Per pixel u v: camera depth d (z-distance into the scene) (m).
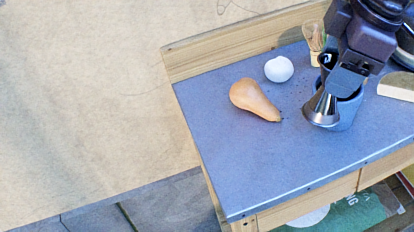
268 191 0.637
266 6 0.870
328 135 0.696
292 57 0.894
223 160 0.710
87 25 0.777
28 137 0.914
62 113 0.901
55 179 1.032
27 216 1.099
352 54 0.383
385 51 0.367
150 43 0.851
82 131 0.953
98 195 1.123
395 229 1.042
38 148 0.946
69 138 0.955
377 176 0.711
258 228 0.698
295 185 0.633
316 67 0.848
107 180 1.092
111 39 0.816
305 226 1.019
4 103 0.831
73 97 0.881
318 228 1.010
